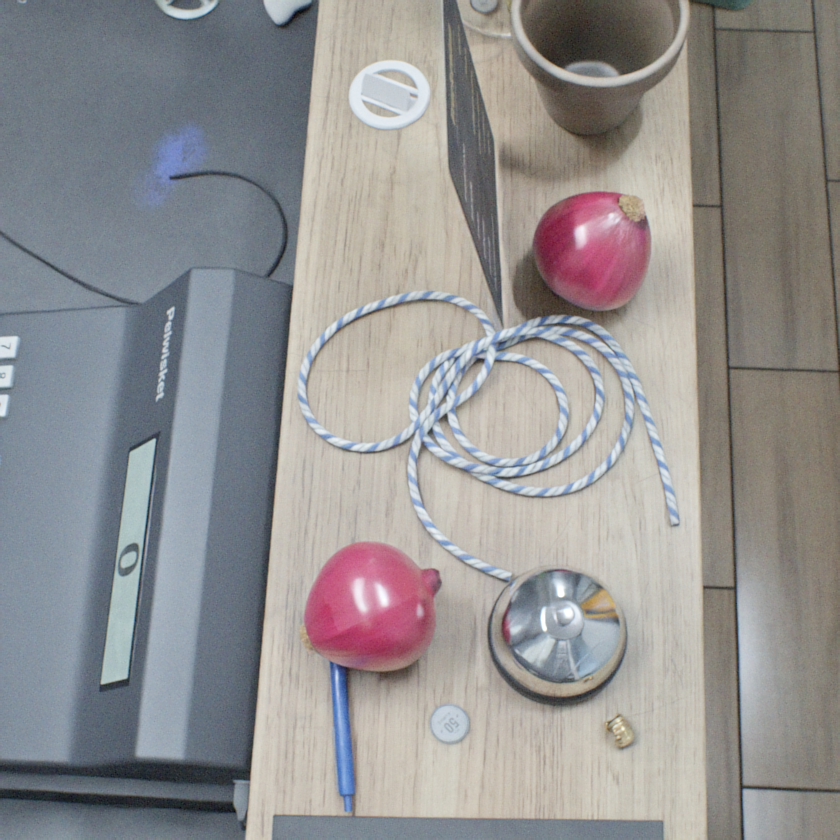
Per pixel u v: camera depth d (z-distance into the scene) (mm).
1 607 901
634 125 916
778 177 2030
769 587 1811
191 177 1193
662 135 912
